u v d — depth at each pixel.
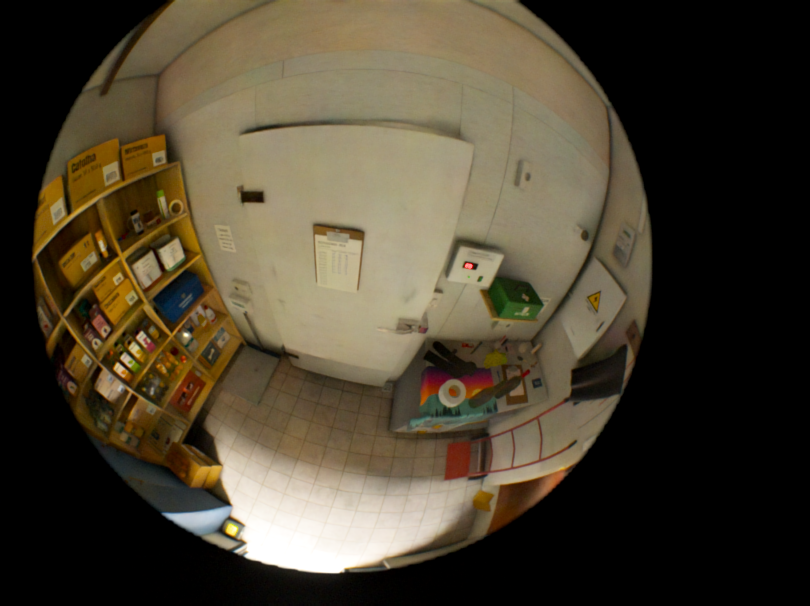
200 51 0.409
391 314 0.999
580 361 0.354
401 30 0.333
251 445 0.992
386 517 0.437
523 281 0.761
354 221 0.763
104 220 0.438
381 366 1.350
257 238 0.938
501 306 0.681
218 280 1.421
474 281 0.791
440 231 0.691
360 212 0.736
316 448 1.072
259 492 0.594
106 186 0.376
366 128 0.557
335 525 0.383
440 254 0.743
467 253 0.730
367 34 0.377
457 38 0.279
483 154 0.544
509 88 0.330
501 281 0.747
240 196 0.807
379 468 0.904
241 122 0.688
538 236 0.613
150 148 0.602
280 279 1.061
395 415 1.233
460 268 0.777
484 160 0.555
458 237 0.763
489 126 0.471
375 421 1.305
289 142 0.639
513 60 0.224
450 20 0.220
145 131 0.657
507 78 0.305
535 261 0.679
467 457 0.804
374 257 0.832
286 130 0.613
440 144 0.520
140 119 0.552
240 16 0.284
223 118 0.682
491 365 0.831
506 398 0.651
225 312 1.592
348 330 1.167
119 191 0.618
